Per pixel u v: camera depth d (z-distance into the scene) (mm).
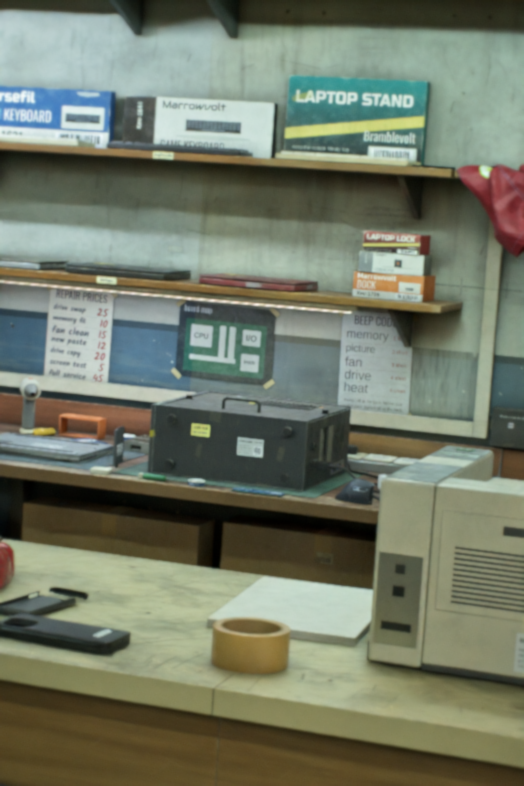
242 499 4527
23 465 4729
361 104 4997
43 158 5389
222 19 5033
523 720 2118
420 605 2293
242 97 5166
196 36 5195
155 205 5285
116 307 5355
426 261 4884
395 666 2322
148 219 5296
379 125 4987
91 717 2260
